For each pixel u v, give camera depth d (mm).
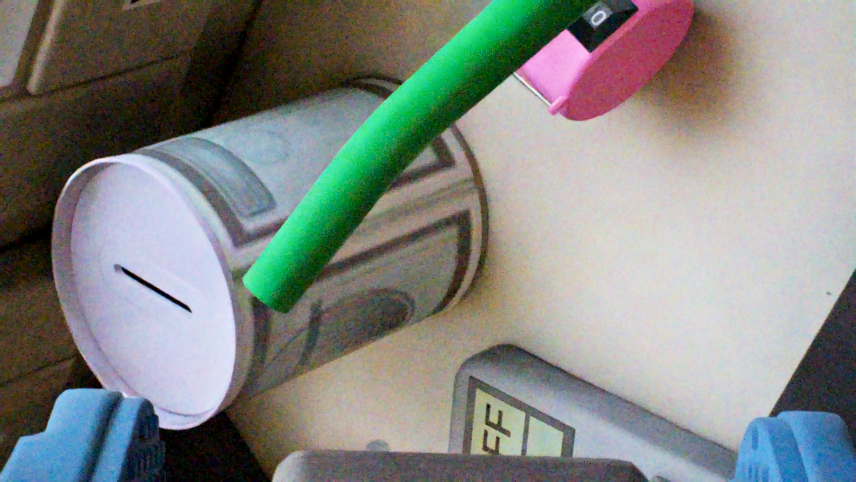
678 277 566
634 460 573
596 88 523
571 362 605
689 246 560
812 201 527
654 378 584
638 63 530
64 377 714
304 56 649
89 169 569
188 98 676
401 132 380
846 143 514
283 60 657
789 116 524
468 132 607
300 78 653
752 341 555
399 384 663
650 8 506
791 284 540
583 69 507
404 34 614
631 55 522
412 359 655
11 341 667
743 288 551
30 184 603
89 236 583
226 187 550
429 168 596
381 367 667
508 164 600
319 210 383
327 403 693
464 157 607
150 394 584
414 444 667
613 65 519
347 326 579
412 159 385
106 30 571
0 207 601
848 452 221
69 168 612
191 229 548
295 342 562
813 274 534
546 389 594
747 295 551
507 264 612
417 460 162
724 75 535
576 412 585
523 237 604
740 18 526
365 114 598
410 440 668
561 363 608
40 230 672
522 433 601
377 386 671
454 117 385
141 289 573
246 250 543
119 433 220
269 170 562
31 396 707
